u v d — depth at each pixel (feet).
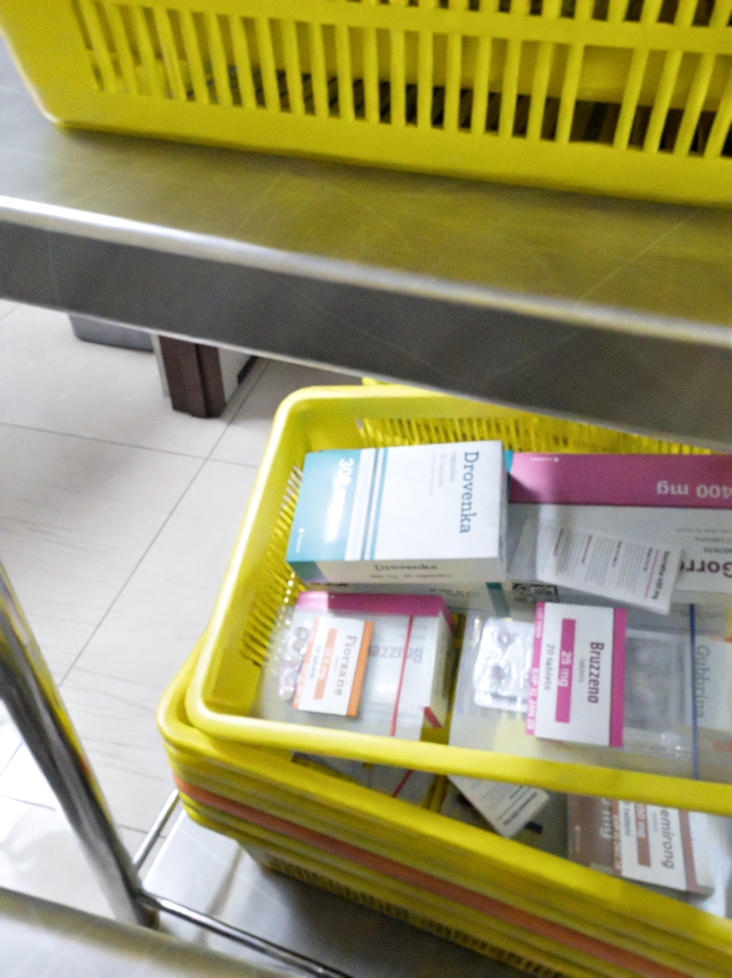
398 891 1.406
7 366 4.895
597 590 1.308
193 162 0.581
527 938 1.336
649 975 1.255
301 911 1.737
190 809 1.547
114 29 0.551
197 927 1.711
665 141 0.603
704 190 0.509
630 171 0.514
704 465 1.394
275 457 1.578
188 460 4.215
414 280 0.449
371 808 1.249
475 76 0.499
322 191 0.542
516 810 1.523
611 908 1.165
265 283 0.481
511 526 1.432
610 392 0.446
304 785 1.277
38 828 2.691
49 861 2.609
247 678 1.444
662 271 0.453
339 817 1.303
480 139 0.528
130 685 3.127
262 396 4.689
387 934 1.704
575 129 0.614
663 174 0.509
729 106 0.468
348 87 0.530
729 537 1.307
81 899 2.520
